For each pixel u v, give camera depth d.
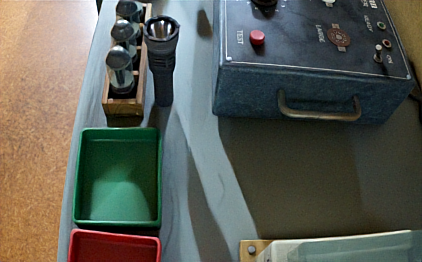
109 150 0.474
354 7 0.493
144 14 0.580
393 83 0.433
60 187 1.318
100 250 0.410
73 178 0.455
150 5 0.566
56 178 1.334
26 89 1.516
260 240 0.420
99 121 0.498
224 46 0.430
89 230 0.396
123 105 0.478
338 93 0.455
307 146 0.507
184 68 0.554
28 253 1.177
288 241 0.336
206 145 0.495
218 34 0.446
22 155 1.363
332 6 0.487
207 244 0.430
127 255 0.411
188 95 0.531
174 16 0.607
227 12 0.459
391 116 0.547
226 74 0.426
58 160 1.371
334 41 0.451
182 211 0.448
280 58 0.429
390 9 0.675
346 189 0.480
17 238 1.197
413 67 0.606
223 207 0.455
